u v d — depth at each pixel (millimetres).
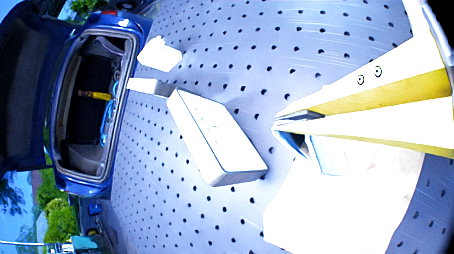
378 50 150
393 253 108
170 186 522
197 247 424
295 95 281
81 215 6741
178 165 502
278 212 247
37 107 1189
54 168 1343
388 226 133
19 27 599
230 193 370
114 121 1167
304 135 268
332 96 50
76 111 1737
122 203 799
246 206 339
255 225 318
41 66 1072
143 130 672
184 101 293
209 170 235
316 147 96
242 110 364
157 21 721
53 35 1013
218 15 429
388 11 102
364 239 148
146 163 636
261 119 331
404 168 127
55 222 7564
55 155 1305
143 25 1101
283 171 291
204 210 419
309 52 255
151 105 644
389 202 138
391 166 147
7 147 940
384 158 158
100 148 1871
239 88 372
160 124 586
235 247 343
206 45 456
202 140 248
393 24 105
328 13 210
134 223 697
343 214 188
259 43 335
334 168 139
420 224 80
